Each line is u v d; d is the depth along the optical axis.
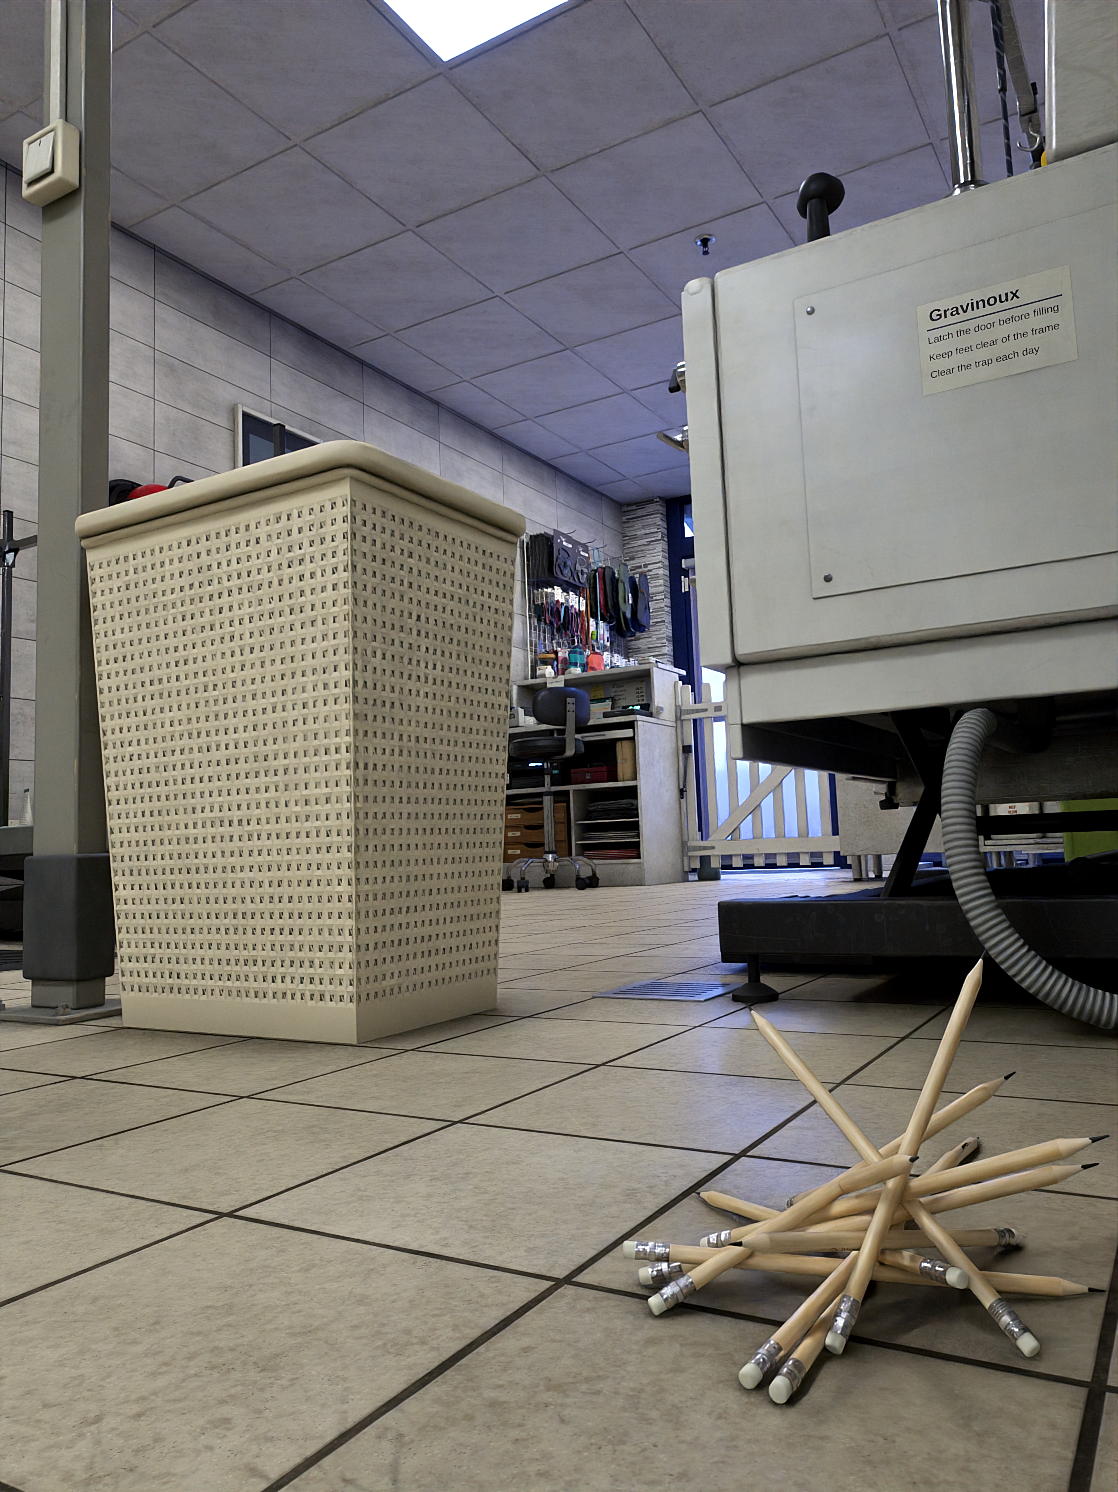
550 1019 1.171
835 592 1.186
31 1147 0.715
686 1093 0.798
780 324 1.246
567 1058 0.949
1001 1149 0.627
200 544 1.191
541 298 4.655
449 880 1.204
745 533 1.249
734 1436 0.334
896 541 1.156
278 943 1.121
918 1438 0.329
